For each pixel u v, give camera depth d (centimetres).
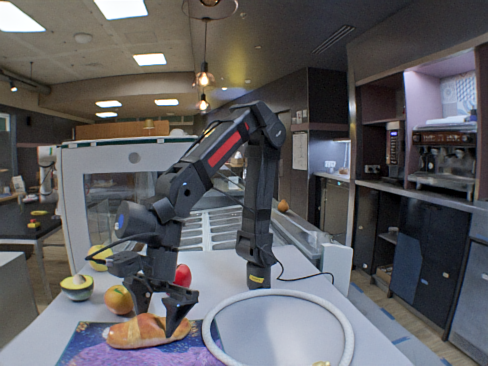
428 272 167.4
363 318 46.5
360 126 269.2
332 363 34.9
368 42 225.6
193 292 38.3
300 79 385.1
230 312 51.6
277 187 551.5
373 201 246.9
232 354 38.5
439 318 148.6
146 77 583.5
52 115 611.6
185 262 77.0
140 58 471.5
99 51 398.8
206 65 218.1
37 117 532.7
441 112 205.7
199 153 47.3
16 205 218.5
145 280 40.4
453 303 140.2
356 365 33.6
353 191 278.5
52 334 36.3
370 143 273.6
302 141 393.1
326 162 384.5
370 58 227.8
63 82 536.9
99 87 562.7
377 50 214.3
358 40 242.2
